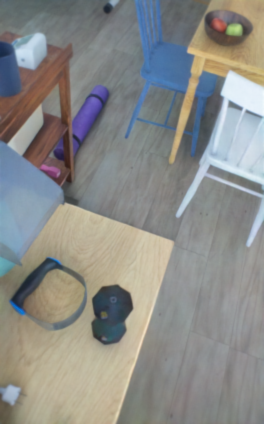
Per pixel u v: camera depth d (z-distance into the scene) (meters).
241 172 1.541
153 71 1.881
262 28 1.669
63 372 0.614
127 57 2.710
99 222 0.797
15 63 1.114
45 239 0.757
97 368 0.624
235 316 1.627
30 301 0.677
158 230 1.846
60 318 0.666
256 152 1.615
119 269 0.737
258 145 1.644
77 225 0.786
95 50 2.713
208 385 1.446
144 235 0.791
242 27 1.567
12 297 0.652
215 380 1.460
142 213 1.896
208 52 1.495
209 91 1.839
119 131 2.235
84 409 0.586
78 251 0.750
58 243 0.755
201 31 1.588
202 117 2.408
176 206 1.949
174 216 1.909
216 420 1.378
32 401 0.584
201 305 1.639
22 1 3.002
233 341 1.561
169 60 1.957
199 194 2.017
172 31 3.006
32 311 0.667
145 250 0.770
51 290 0.695
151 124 2.308
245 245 1.856
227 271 1.756
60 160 1.884
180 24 3.089
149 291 0.717
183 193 2.008
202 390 1.433
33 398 0.586
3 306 0.666
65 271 0.711
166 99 2.473
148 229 1.843
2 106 1.148
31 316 0.631
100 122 2.262
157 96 2.481
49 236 0.762
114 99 2.408
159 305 1.615
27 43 1.238
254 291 1.711
